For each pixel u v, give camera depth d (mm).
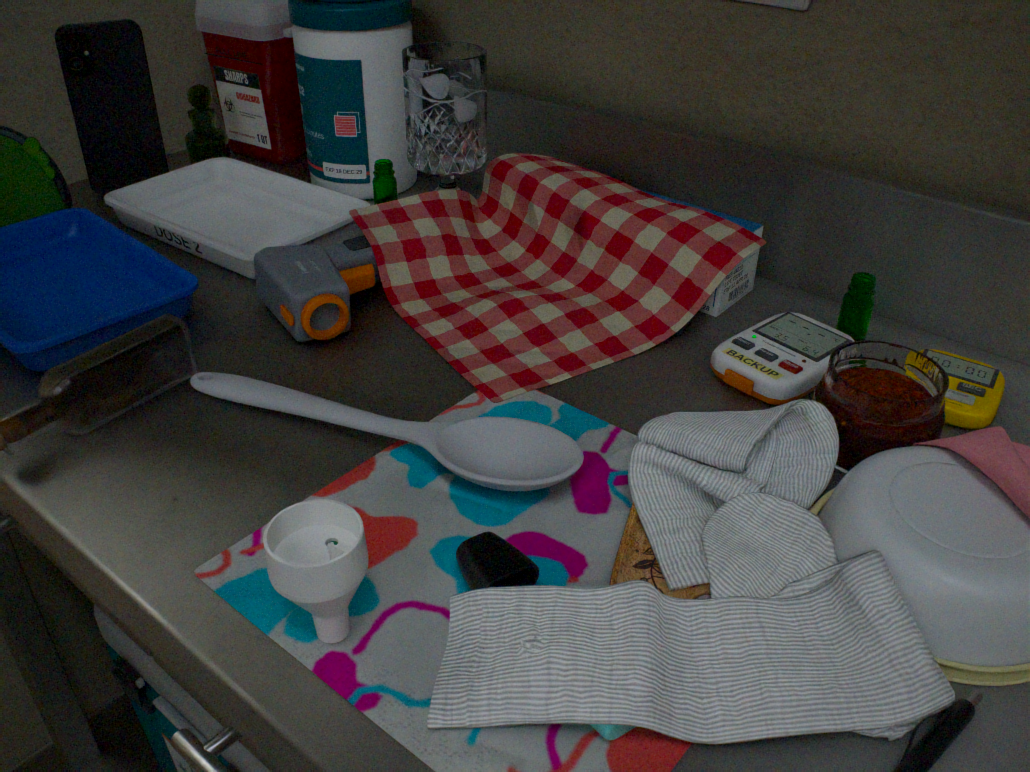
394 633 411
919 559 391
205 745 473
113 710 1233
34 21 840
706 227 658
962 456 442
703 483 464
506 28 822
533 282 708
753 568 422
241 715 391
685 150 722
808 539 435
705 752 361
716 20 689
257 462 517
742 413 511
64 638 1128
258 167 850
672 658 384
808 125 677
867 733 363
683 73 727
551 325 640
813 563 426
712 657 388
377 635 410
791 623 399
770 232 703
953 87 600
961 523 409
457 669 385
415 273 695
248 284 706
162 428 544
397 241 696
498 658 382
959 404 548
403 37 799
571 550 458
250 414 557
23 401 566
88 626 1151
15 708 1105
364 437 539
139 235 784
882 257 653
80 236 764
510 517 479
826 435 483
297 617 419
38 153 737
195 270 726
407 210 719
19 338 625
